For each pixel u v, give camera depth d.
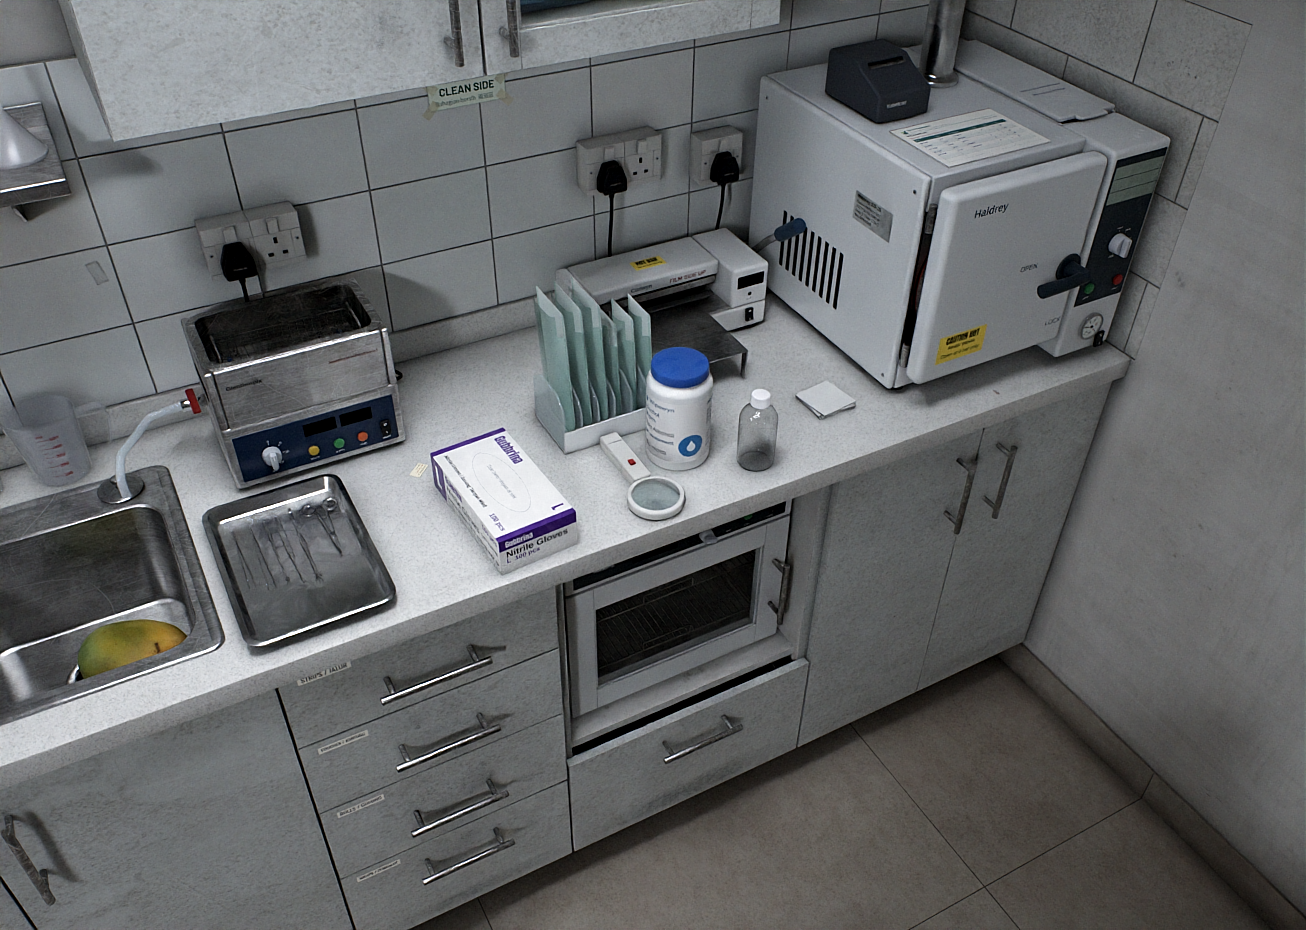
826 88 1.920
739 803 2.374
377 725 1.675
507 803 1.960
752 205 2.151
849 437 1.872
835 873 2.254
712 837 2.312
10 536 1.657
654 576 1.894
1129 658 2.310
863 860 2.277
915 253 1.773
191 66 1.283
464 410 1.913
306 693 1.563
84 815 1.495
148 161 1.617
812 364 2.034
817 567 2.037
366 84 1.392
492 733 1.750
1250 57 1.687
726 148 2.038
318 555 1.638
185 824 1.599
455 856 1.978
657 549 1.853
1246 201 1.764
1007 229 1.751
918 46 2.120
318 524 1.689
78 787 1.461
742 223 2.226
